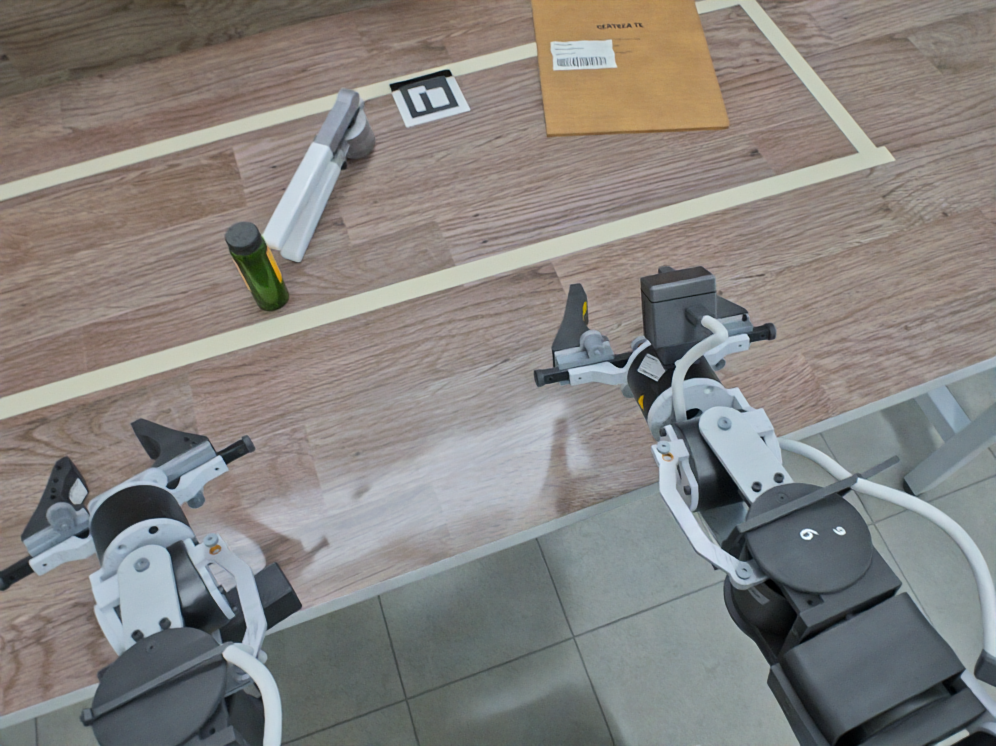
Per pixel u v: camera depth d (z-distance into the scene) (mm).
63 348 729
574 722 1243
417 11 968
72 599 614
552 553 1378
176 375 714
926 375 710
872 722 345
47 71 892
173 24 901
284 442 680
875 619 364
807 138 858
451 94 893
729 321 553
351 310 748
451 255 780
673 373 492
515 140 857
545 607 1332
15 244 791
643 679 1274
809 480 1443
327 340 731
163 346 729
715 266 771
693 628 1314
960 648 1293
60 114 884
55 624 604
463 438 681
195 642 366
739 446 431
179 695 346
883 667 350
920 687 342
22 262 779
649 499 1427
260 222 802
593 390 704
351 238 791
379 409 696
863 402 697
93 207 814
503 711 1251
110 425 689
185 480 517
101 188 827
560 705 1255
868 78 906
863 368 714
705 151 848
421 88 899
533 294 756
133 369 717
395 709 1253
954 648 1293
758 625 424
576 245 785
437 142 856
